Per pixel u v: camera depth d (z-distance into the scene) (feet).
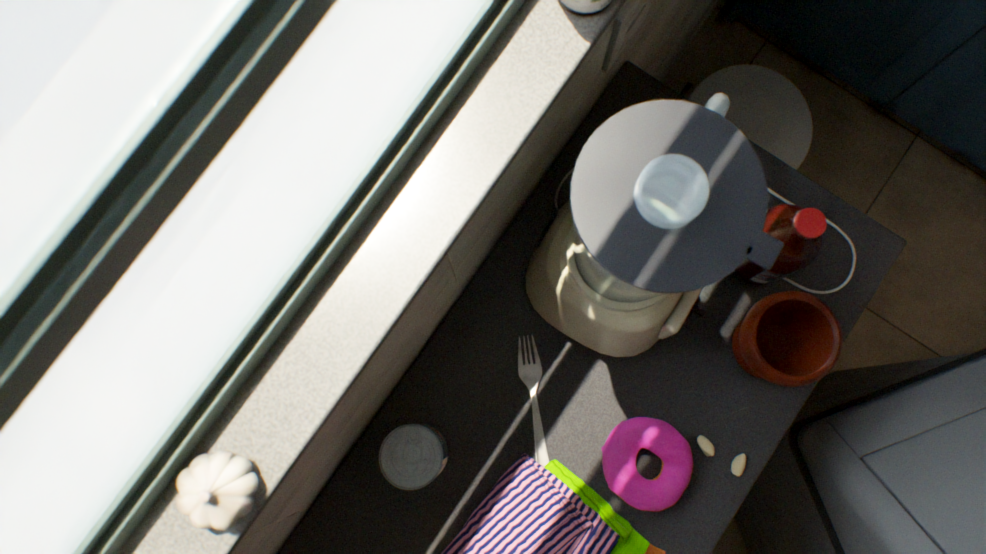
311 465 2.719
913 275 6.315
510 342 3.347
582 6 2.240
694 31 6.151
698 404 3.329
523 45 2.289
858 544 3.794
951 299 6.295
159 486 2.045
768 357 3.250
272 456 2.116
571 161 3.462
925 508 3.515
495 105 2.263
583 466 3.283
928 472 3.647
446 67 2.130
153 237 1.280
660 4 3.508
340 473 3.259
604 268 2.151
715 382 3.343
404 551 3.222
